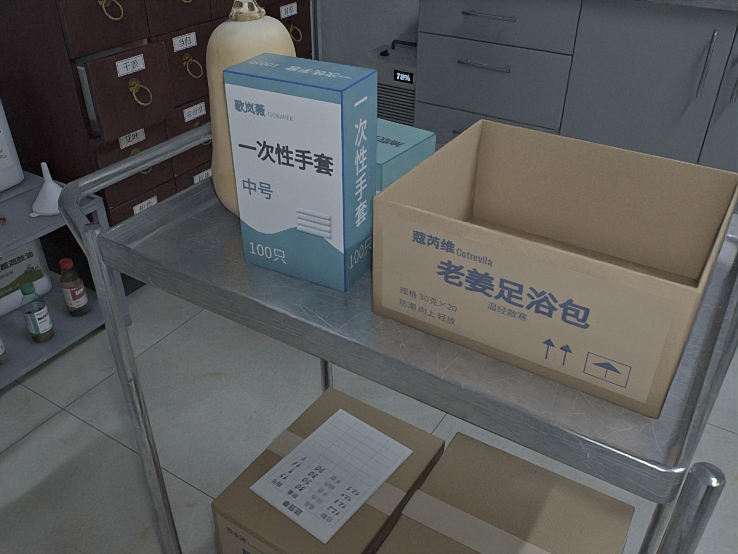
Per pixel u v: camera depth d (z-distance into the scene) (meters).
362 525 0.949
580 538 0.910
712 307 0.640
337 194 0.601
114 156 1.775
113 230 0.701
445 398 0.518
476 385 0.549
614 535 0.914
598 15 1.834
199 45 1.911
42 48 1.636
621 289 0.481
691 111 1.822
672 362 0.487
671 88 1.822
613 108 1.929
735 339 0.789
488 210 0.765
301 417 1.122
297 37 2.270
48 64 1.653
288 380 1.739
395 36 2.844
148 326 1.925
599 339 0.511
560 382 0.550
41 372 1.760
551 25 1.913
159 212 0.748
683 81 1.798
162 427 1.601
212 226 0.766
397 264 0.585
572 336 0.522
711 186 0.623
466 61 2.061
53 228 1.615
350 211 0.619
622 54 1.848
